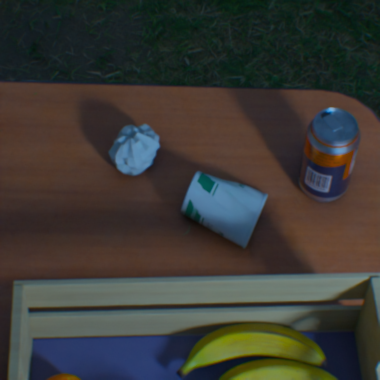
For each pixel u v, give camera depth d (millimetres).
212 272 1310
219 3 2671
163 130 1444
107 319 1209
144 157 1365
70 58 2540
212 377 1212
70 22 2612
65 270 1305
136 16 2633
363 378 1209
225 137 1441
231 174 1403
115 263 1313
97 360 1220
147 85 1494
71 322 1211
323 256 1330
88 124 1446
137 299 1179
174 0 2672
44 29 2595
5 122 1444
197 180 1327
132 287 1159
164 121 1454
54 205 1363
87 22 2614
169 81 2506
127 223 1350
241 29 2618
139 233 1341
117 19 2624
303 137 1445
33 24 2604
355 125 1304
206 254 1326
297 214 1367
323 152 1295
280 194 1386
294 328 1246
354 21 2648
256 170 1408
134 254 1322
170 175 1398
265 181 1398
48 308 1272
